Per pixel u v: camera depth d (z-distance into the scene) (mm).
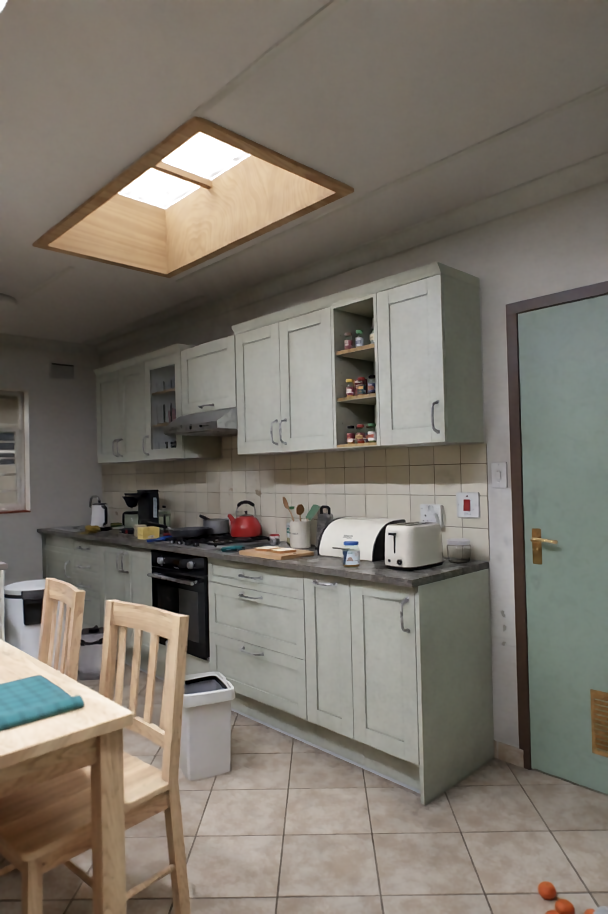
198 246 3353
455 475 2930
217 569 3415
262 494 3980
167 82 1873
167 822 1753
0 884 1998
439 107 2037
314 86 1910
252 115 2056
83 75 1831
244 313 4116
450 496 2951
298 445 3252
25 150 2241
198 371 3946
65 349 5473
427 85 1919
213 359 3824
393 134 2194
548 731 2609
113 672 2019
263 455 3975
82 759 1449
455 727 2571
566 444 2546
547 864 2032
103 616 4429
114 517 5490
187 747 2643
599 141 2276
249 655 3211
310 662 2865
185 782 2632
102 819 1458
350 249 3314
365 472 3340
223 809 2413
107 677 2002
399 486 3173
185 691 2638
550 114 2081
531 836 2188
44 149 2237
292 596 2954
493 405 2790
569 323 2534
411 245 3108
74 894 1945
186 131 2107
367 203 2756
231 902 1888
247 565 3206
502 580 2763
